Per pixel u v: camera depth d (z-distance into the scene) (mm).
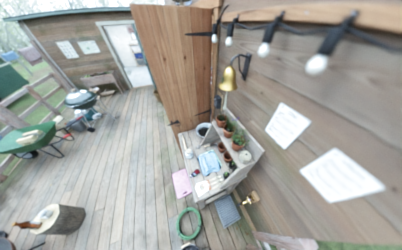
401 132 204
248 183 1022
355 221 319
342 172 330
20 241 1037
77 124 2261
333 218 385
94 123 2497
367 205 286
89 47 2836
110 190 1544
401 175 213
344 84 283
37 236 1096
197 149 1136
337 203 365
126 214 1346
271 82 515
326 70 313
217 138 1215
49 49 2502
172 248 1138
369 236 285
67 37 2522
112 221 1286
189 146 1161
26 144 1564
